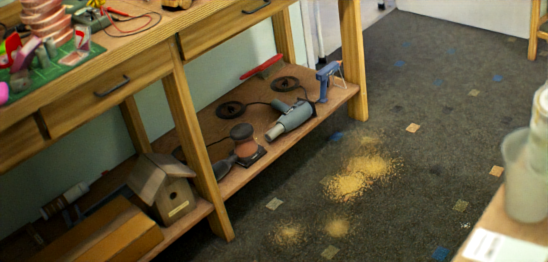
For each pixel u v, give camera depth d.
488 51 2.858
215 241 1.705
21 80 0.965
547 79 2.553
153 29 1.234
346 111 2.422
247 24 1.562
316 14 2.668
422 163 2.056
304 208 1.857
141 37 1.207
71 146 1.611
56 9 1.151
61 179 1.586
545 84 2.512
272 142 1.916
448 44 2.961
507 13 2.959
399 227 1.747
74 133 1.617
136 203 1.608
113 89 1.152
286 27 2.375
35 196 1.496
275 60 2.382
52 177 1.552
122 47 1.163
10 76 1.037
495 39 2.982
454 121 2.298
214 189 1.596
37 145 1.015
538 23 2.648
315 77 2.332
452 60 2.794
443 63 2.771
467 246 0.653
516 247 0.639
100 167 1.735
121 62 1.197
